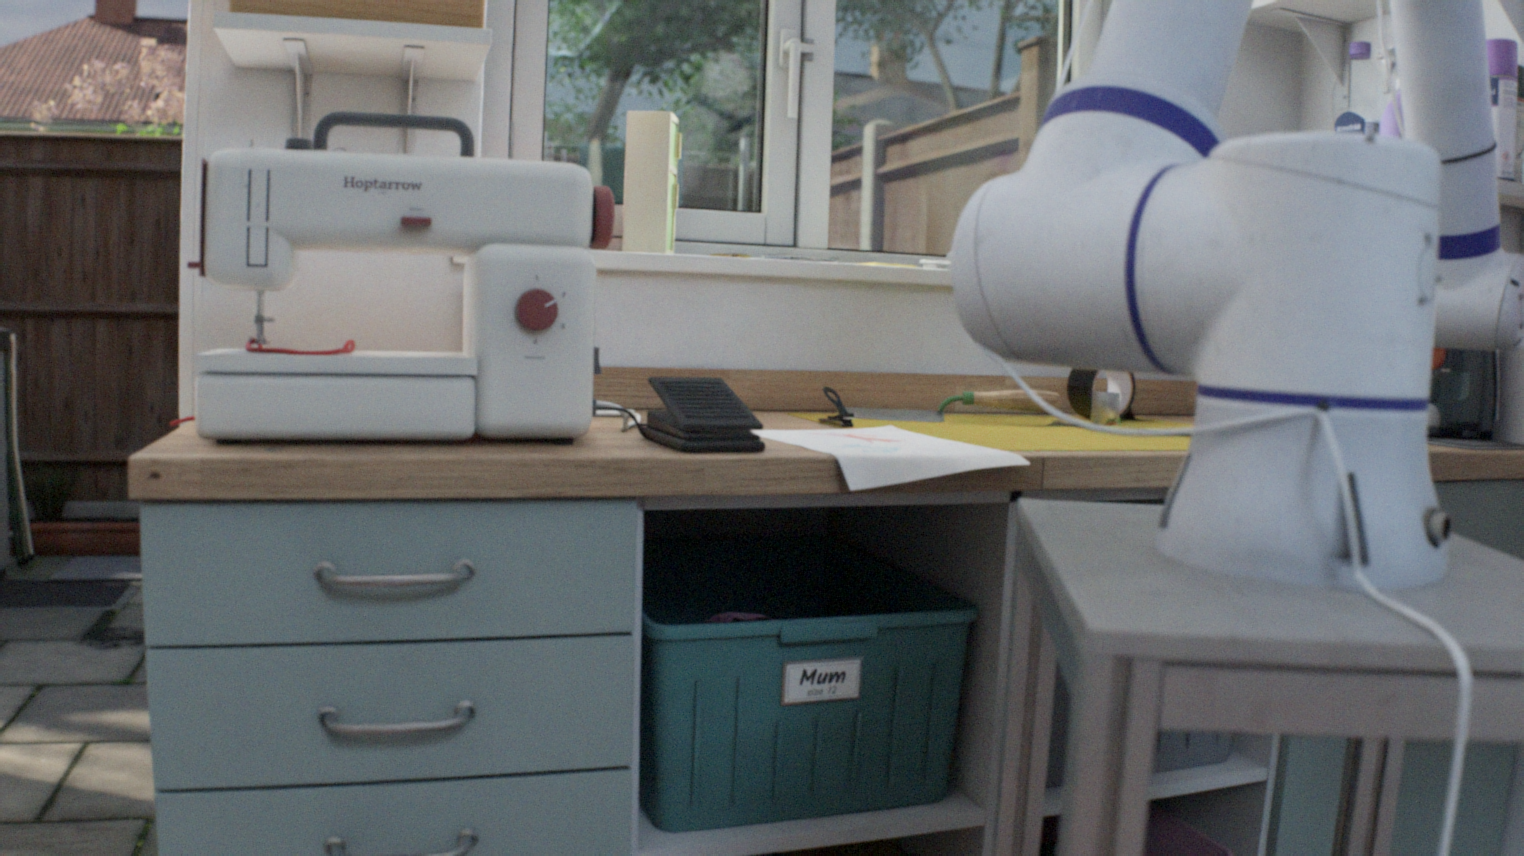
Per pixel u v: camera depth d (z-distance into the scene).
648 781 1.249
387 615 1.049
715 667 1.204
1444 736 0.562
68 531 4.487
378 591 1.045
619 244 1.791
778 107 1.862
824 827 1.248
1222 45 0.914
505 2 1.699
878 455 1.176
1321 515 0.692
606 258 1.617
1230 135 1.969
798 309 1.745
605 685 1.121
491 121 1.711
